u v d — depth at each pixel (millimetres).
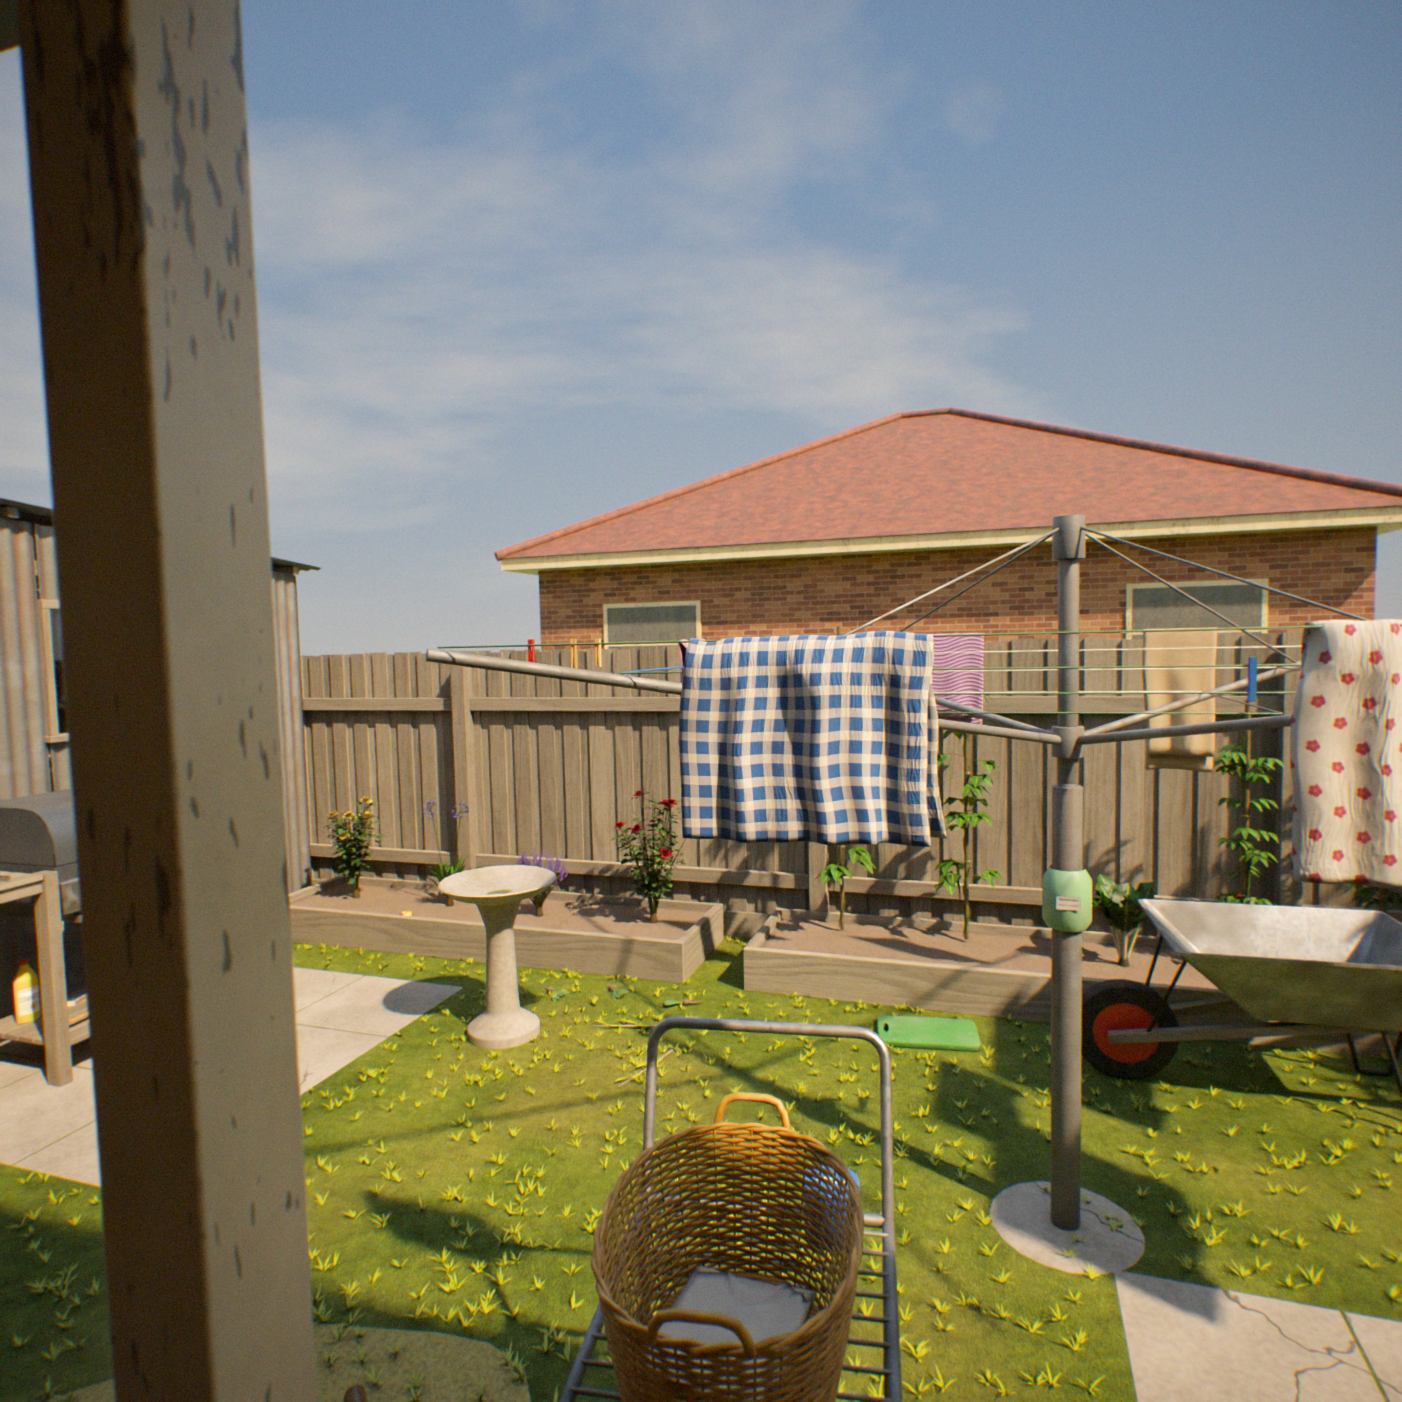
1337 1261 2291
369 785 5651
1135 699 4180
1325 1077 3231
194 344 563
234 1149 592
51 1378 2012
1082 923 2342
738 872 4865
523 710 5216
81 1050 3683
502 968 3679
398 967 4564
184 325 556
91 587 559
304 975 4478
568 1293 2240
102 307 540
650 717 5008
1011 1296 2195
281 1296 631
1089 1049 3267
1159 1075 3273
